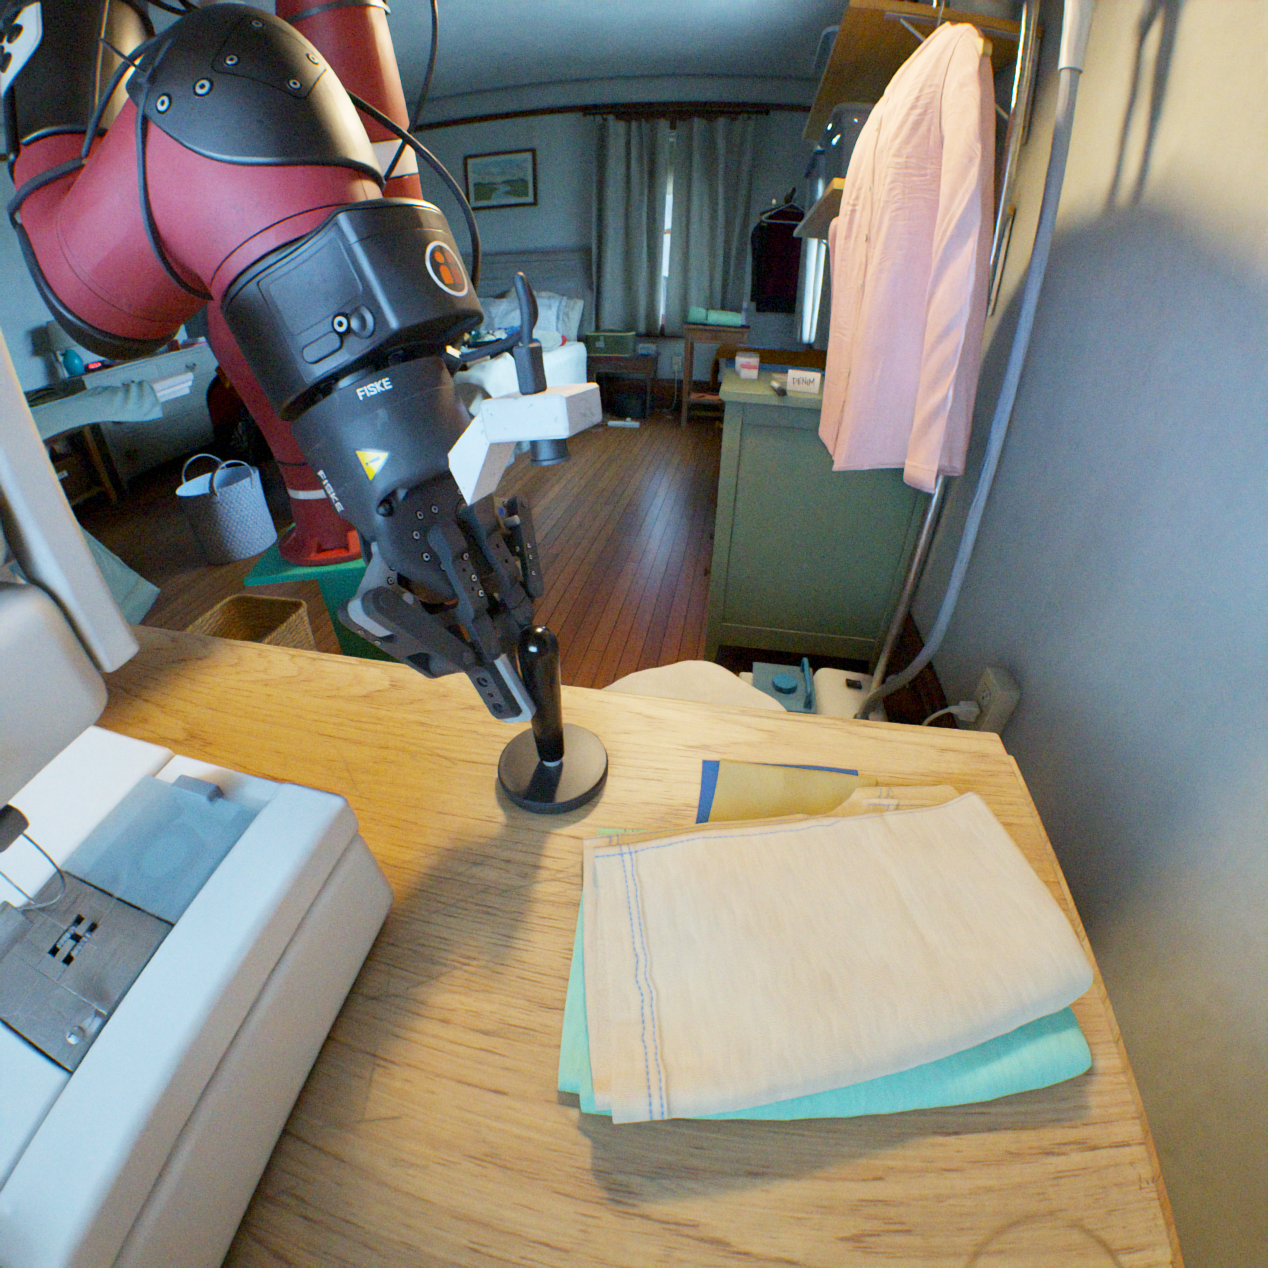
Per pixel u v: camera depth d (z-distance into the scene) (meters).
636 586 2.021
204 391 3.541
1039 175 0.738
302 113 0.146
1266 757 0.361
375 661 0.405
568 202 3.713
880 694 1.038
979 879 0.233
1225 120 0.346
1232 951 0.354
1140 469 0.559
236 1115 0.133
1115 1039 0.204
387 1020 0.201
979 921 0.215
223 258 0.158
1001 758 0.334
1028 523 0.835
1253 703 0.383
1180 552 0.492
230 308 0.170
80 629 0.111
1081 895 0.590
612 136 3.254
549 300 3.809
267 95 0.136
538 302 3.771
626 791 0.312
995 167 0.898
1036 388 0.809
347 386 0.186
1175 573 0.499
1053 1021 0.185
